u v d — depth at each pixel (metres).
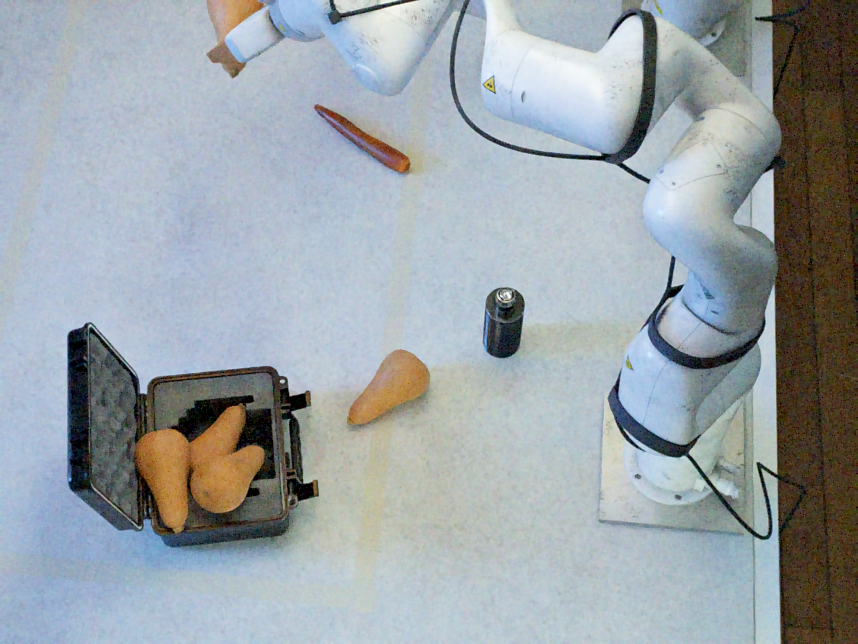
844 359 2.981
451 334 2.008
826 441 2.901
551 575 1.855
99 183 2.117
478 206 2.100
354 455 1.928
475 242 2.073
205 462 1.795
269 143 2.148
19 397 1.966
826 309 3.032
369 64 1.512
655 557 1.866
